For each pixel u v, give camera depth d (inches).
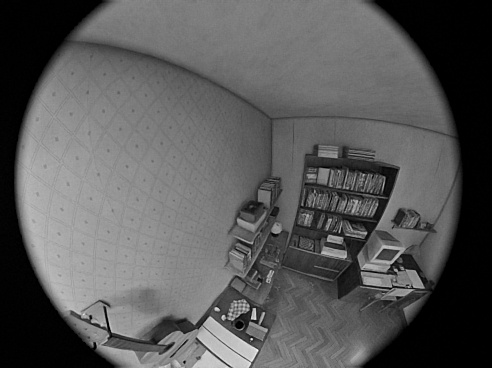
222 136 23.85
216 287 29.05
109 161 7.84
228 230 31.25
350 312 22.82
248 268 30.67
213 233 25.40
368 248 30.80
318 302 35.87
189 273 19.13
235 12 4.41
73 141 4.23
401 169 22.32
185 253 18.31
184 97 14.26
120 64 5.49
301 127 46.58
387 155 25.87
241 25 6.02
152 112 10.95
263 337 15.49
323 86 16.78
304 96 23.76
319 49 7.69
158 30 4.65
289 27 5.64
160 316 11.36
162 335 7.69
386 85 7.80
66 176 4.01
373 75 7.63
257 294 32.16
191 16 4.23
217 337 16.34
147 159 11.78
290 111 38.78
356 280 26.64
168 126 13.40
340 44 5.61
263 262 46.89
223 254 30.48
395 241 20.01
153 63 8.53
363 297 21.61
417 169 16.51
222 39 7.94
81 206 5.35
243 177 34.83
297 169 54.10
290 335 23.58
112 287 6.44
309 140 46.41
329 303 32.87
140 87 8.59
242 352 12.00
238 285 35.01
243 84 20.12
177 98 13.35
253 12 4.38
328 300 34.73
